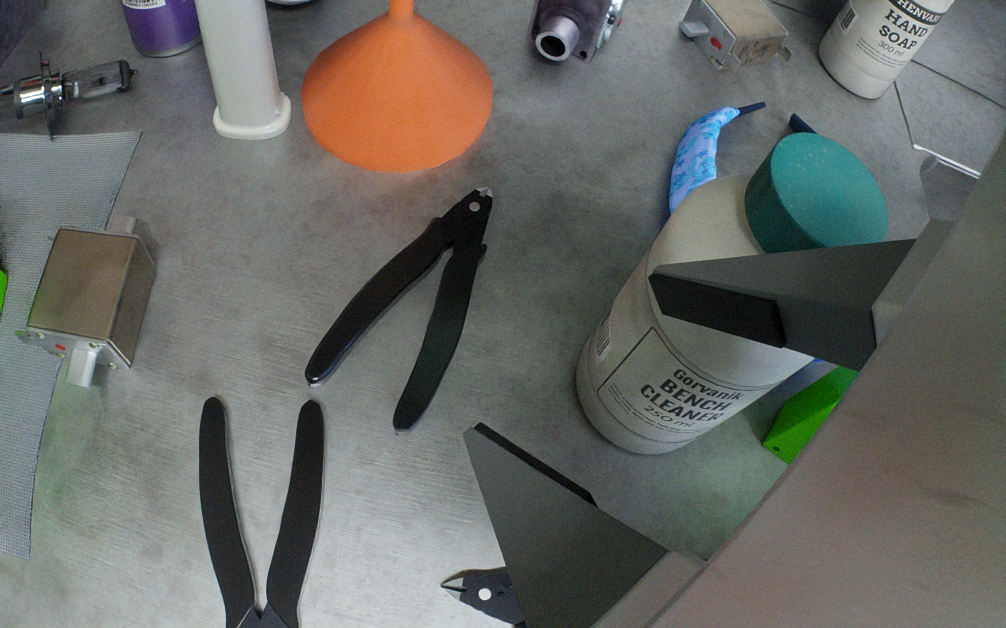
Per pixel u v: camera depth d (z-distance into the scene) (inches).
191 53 13.32
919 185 15.05
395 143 12.18
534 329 11.57
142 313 10.43
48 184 11.27
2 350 9.64
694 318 5.18
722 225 6.99
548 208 12.74
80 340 9.00
